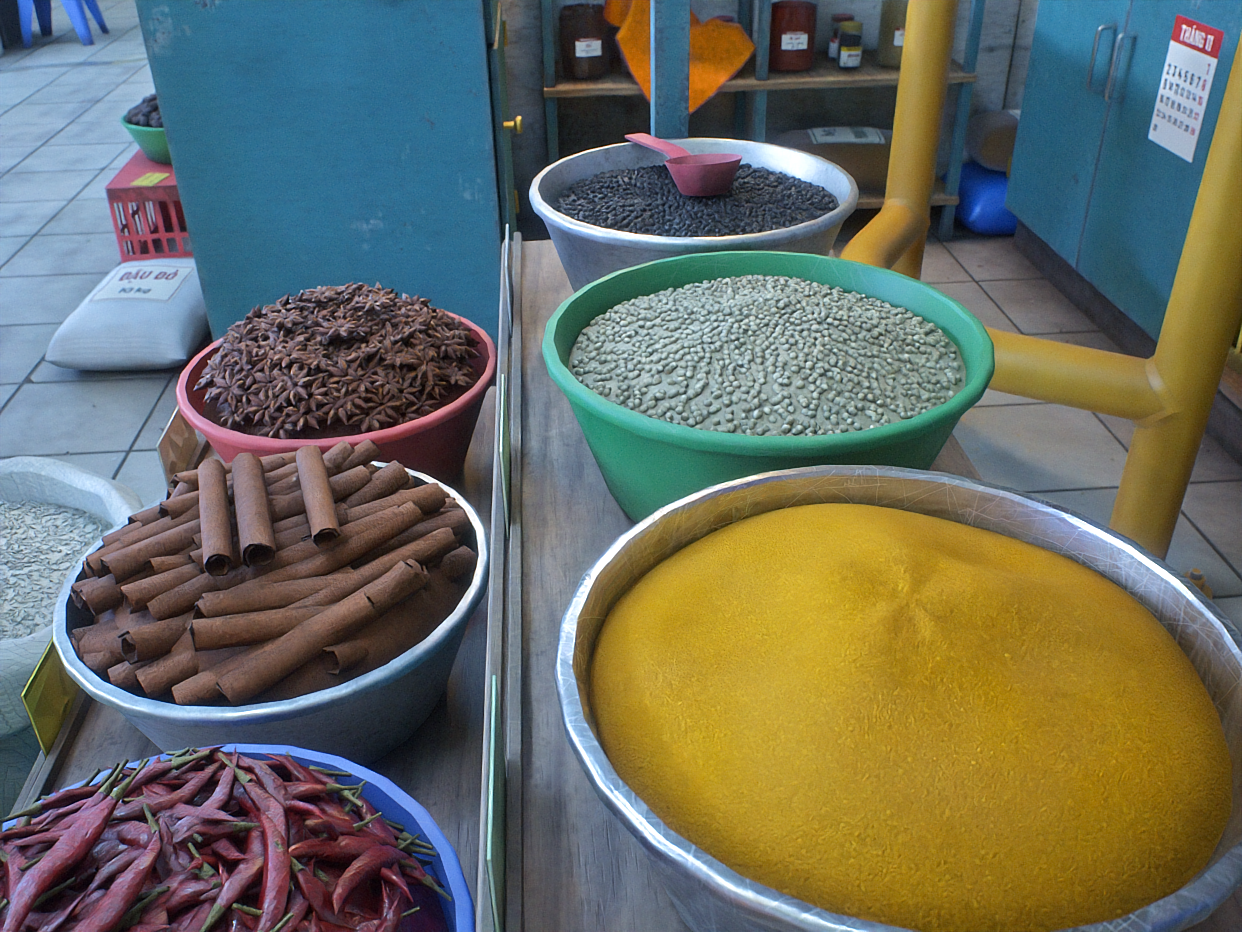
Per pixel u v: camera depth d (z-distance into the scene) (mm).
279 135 1937
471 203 2026
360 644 588
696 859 302
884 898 302
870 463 512
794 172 861
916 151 1892
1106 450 2000
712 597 398
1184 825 322
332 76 1892
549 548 586
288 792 456
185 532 621
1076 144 2403
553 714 482
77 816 445
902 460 523
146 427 2125
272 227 2021
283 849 424
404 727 637
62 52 5076
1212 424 2027
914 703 335
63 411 2184
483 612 762
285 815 443
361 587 603
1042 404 2147
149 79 4591
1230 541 1761
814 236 734
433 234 2051
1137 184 2166
